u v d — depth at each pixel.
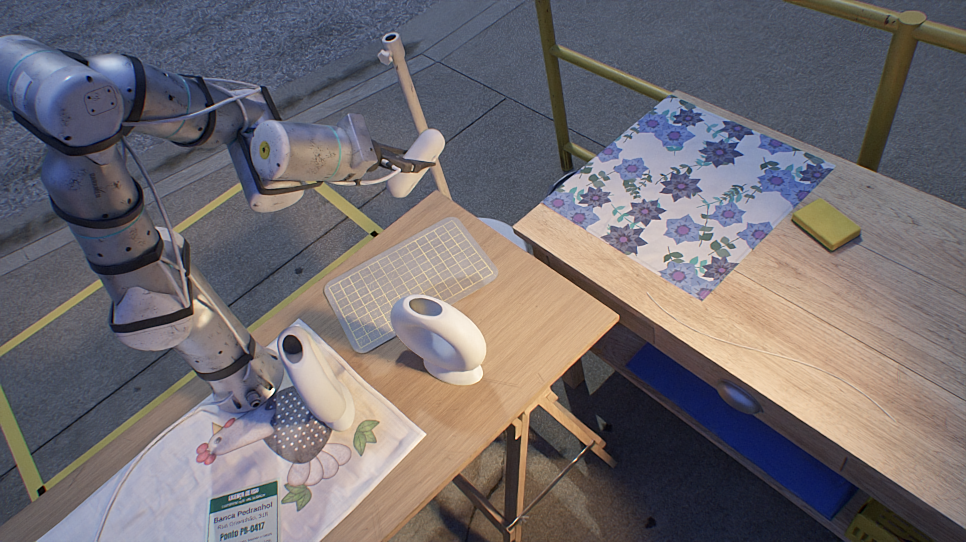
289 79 3.575
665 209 1.553
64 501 1.398
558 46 2.292
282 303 2.597
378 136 3.120
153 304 1.099
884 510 1.533
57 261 3.029
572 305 1.444
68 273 2.963
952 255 1.333
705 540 1.776
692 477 1.883
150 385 2.479
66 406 2.498
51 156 0.914
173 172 3.269
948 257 1.332
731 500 1.825
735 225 1.485
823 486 1.552
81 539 1.335
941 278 1.307
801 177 1.531
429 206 1.721
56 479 2.307
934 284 1.302
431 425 1.336
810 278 1.366
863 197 1.463
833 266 1.372
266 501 1.303
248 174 1.203
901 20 1.367
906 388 1.190
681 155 1.649
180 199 3.127
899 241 1.377
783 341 1.293
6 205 3.382
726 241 1.463
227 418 1.443
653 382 1.822
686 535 1.793
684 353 1.425
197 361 1.322
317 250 2.738
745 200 1.522
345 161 1.217
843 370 1.233
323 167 1.187
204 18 4.208
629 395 2.073
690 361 1.428
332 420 1.282
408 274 1.589
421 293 1.545
